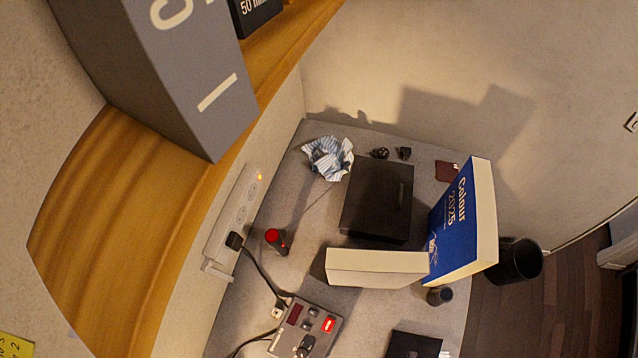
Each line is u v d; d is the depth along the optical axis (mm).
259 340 487
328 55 636
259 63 181
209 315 495
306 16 230
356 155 683
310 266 584
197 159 132
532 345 949
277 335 454
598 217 715
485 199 356
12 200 87
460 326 477
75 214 117
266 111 581
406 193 615
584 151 521
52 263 96
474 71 522
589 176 582
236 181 520
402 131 808
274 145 680
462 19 420
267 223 647
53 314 125
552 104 474
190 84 91
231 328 507
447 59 527
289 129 760
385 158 727
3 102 60
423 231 612
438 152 740
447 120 698
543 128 553
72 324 77
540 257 974
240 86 120
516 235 1137
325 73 696
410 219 579
